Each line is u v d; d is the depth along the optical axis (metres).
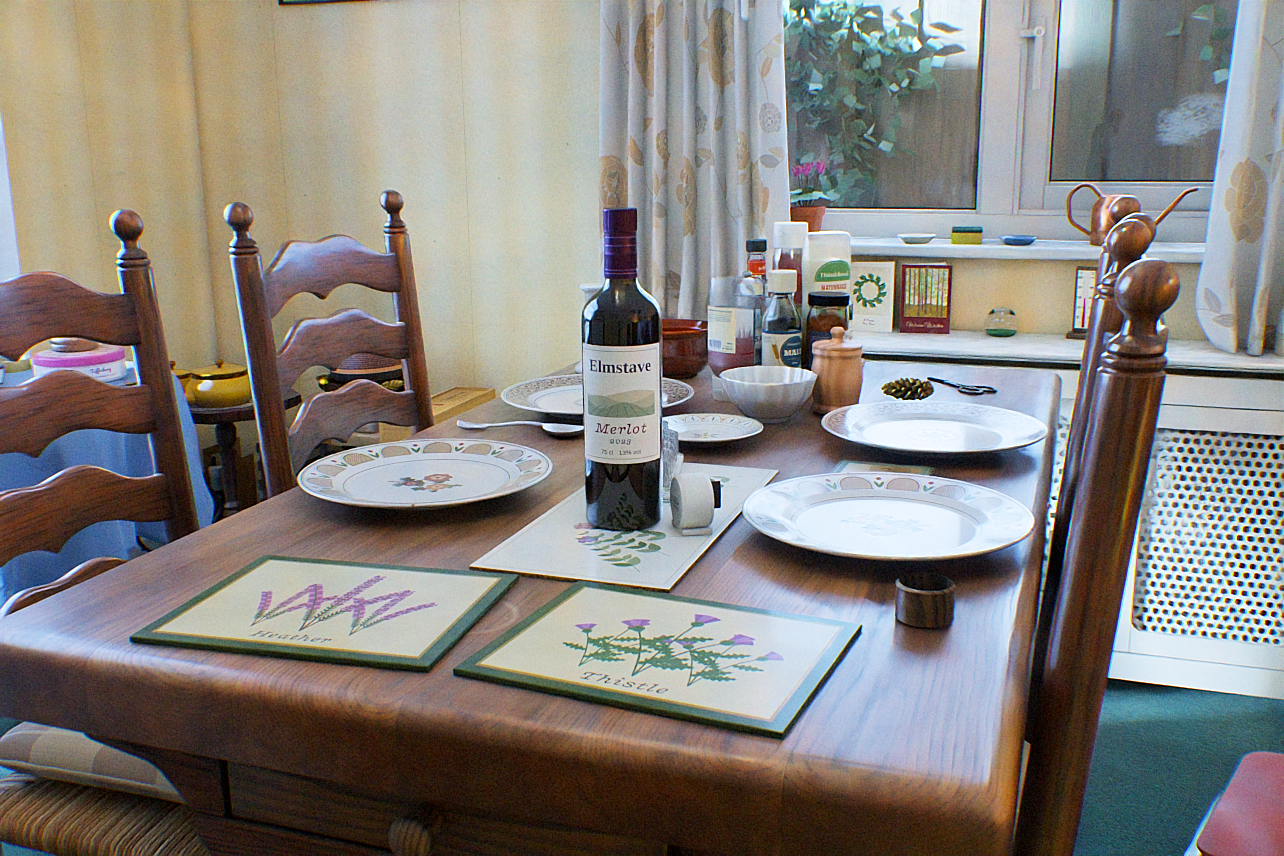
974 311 2.673
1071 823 0.849
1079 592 0.809
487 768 0.790
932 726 0.769
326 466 1.323
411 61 2.993
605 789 0.763
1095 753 2.265
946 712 0.787
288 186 3.186
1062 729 0.831
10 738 1.274
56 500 1.398
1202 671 2.435
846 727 0.769
